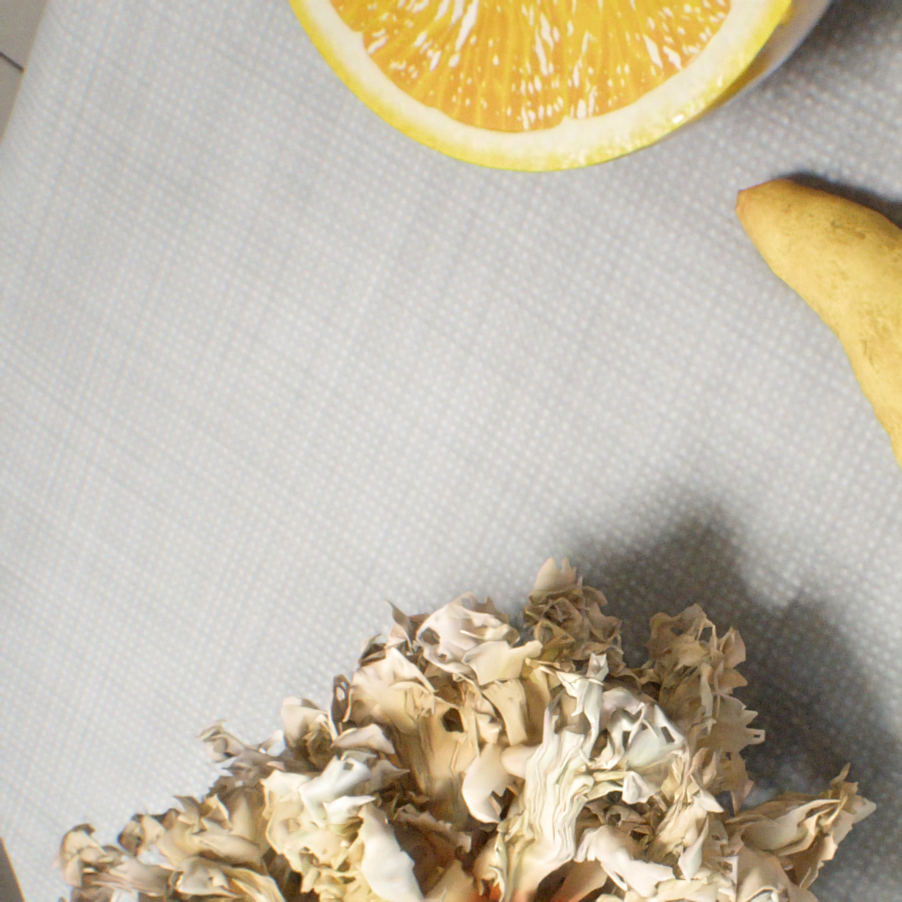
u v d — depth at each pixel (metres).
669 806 0.263
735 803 0.285
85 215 0.325
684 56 0.231
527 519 0.301
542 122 0.241
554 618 0.265
